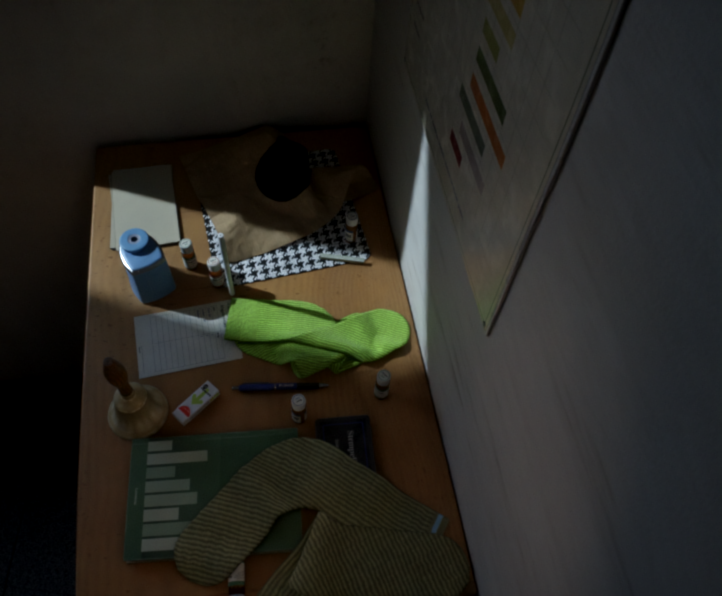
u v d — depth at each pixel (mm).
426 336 982
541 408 576
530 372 592
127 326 1026
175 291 1063
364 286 1082
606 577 483
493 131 604
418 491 910
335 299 1067
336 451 912
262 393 976
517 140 552
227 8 1051
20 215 1359
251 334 1015
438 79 759
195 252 1104
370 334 1024
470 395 788
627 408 432
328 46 1140
